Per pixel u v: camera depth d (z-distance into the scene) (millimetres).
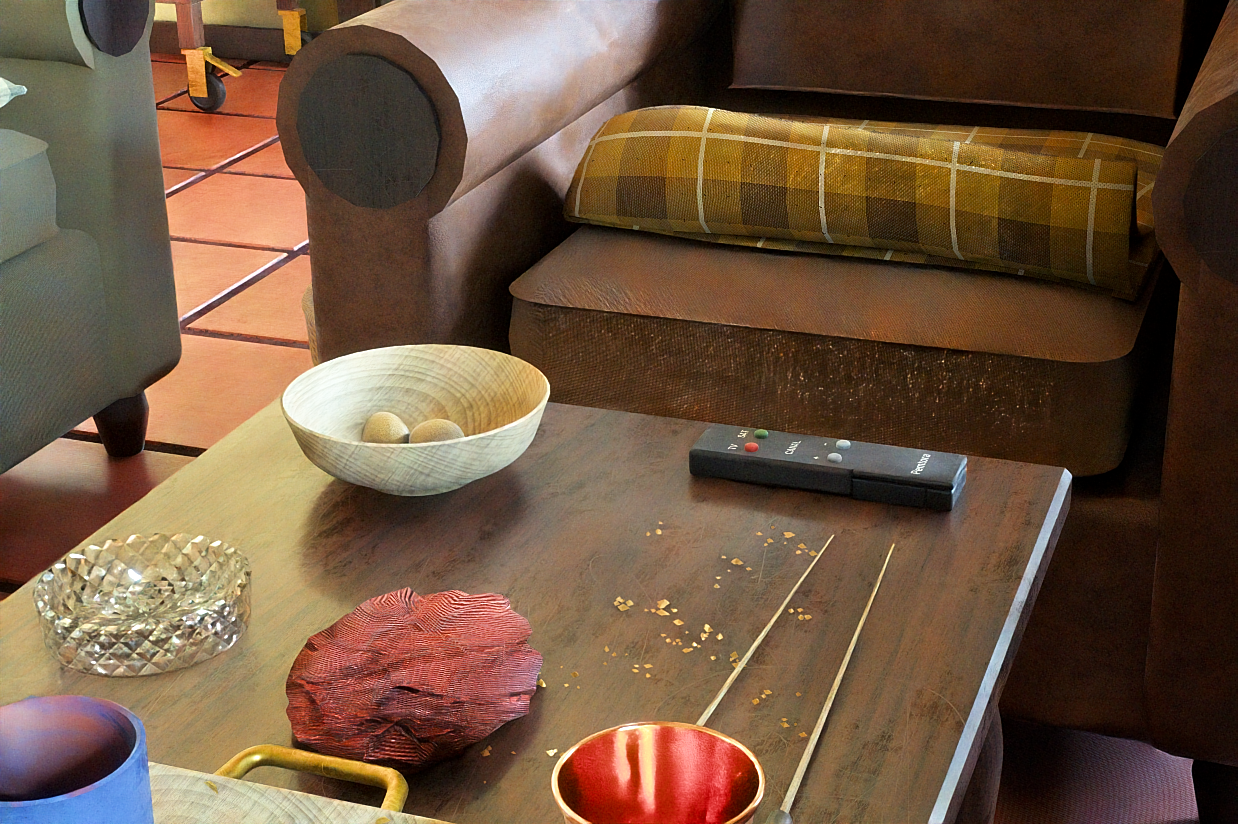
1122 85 1983
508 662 1008
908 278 1608
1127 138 1955
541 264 1655
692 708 1019
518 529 1212
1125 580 1530
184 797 934
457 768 971
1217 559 1477
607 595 1132
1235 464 1445
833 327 1544
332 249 1642
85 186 2183
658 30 1969
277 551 1190
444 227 1615
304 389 1297
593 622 1103
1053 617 1563
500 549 1188
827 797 943
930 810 932
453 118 1565
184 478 1288
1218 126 1366
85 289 2196
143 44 2210
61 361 2171
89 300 2206
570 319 1617
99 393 2246
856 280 1606
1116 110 1992
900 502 1233
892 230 1597
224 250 3101
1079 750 1749
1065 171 1535
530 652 1026
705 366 1586
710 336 1579
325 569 1167
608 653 1072
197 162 3568
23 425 2120
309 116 1602
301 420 1282
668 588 1139
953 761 971
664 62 2066
